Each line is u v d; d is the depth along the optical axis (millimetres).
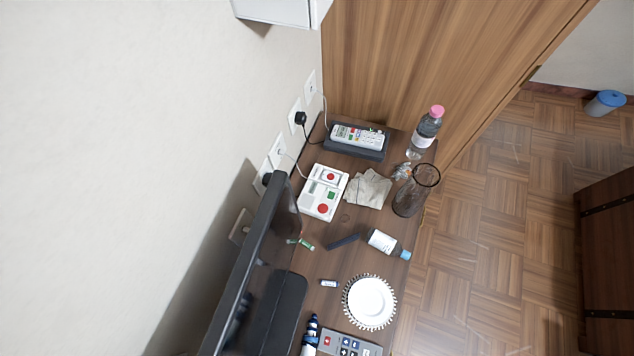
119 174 295
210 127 420
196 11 327
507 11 557
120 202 308
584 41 1588
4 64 193
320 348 636
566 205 1547
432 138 749
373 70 794
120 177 298
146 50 282
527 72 646
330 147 871
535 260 1431
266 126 608
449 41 644
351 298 682
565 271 1399
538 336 1287
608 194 1354
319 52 791
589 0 508
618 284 1174
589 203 1440
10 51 193
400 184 827
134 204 327
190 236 459
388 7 627
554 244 1460
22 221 228
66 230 262
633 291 1114
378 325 663
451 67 698
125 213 319
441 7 590
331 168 831
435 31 636
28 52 201
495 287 1388
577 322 1302
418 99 826
